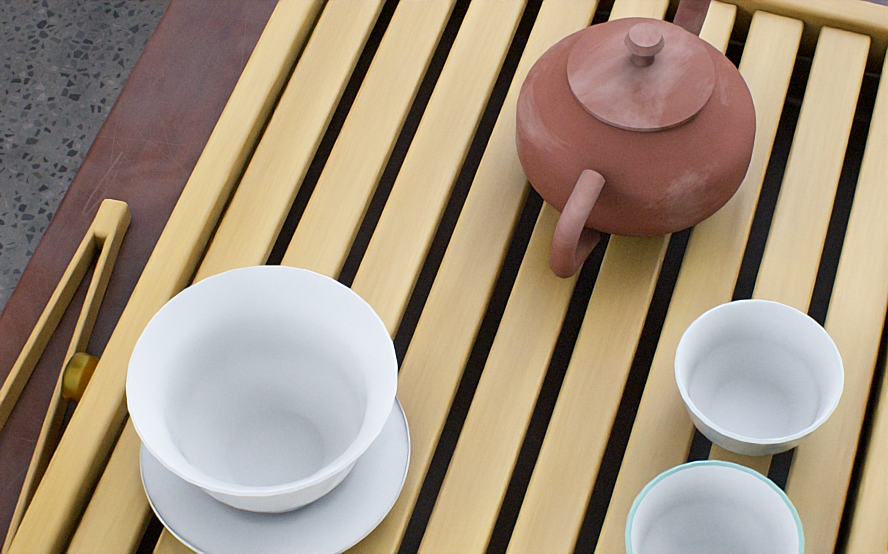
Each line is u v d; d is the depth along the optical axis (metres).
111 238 0.836
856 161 0.864
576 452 0.722
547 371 0.799
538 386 0.740
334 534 0.687
